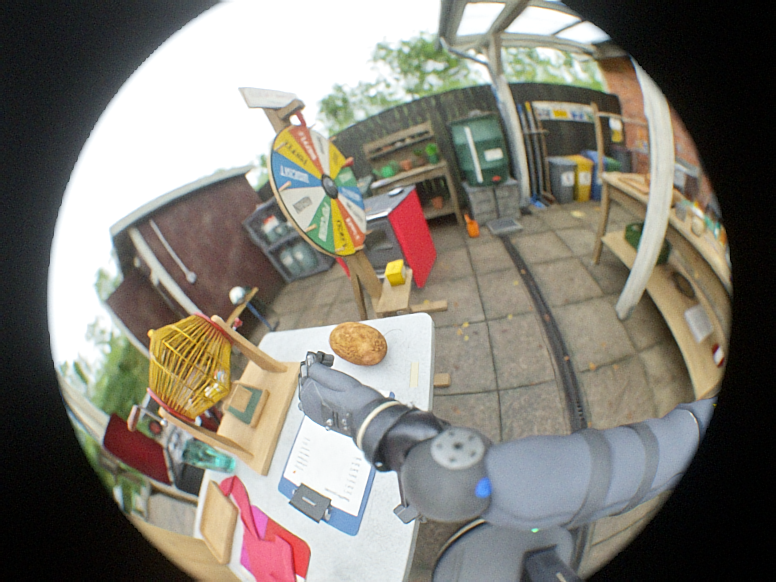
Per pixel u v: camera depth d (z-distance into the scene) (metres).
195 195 1.645
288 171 0.478
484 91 1.386
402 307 0.903
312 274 3.049
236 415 0.448
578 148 1.451
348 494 0.249
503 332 1.131
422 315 0.519
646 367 0.447
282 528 0.194
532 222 1.808
